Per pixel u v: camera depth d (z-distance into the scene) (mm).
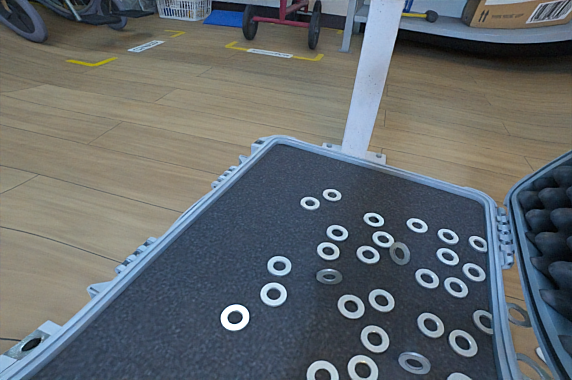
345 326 318
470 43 2149
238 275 357
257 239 402
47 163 755
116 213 638
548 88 1562
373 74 680
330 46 1883
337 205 467
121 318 305
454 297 354
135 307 316
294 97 1196
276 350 294
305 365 285
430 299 350
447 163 895
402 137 1001
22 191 668
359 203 475
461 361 296
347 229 429
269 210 447
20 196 656
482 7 1682
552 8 1650
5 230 581
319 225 430
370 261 383
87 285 502
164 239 381
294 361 287
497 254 398
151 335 295
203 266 363
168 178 742
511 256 396
